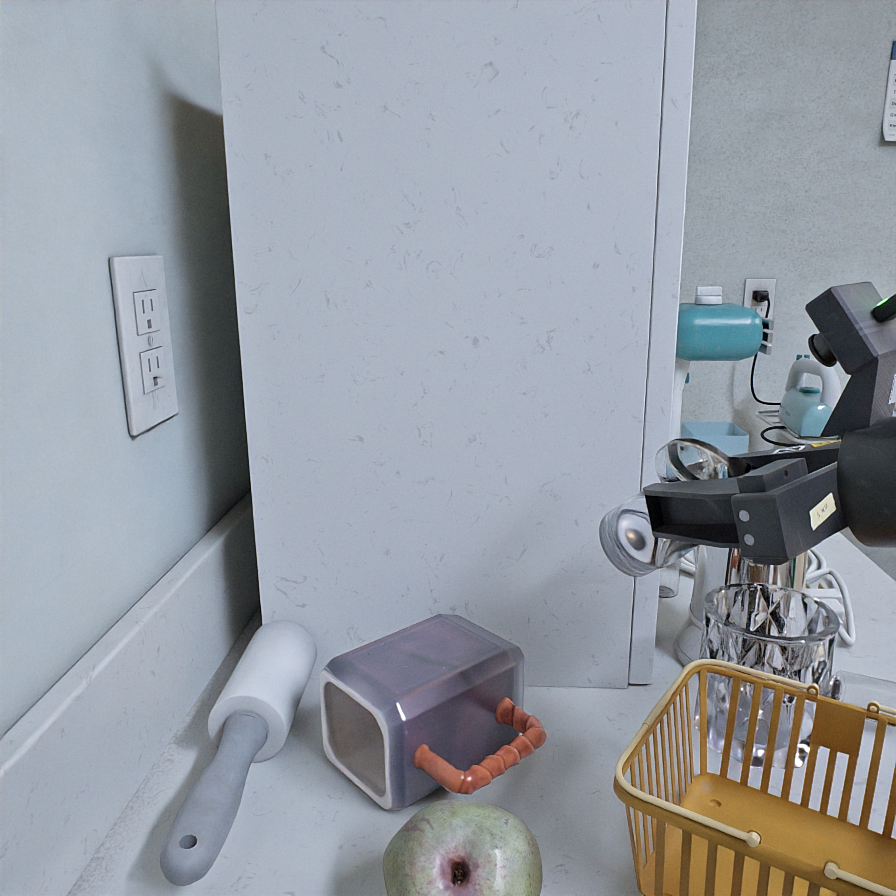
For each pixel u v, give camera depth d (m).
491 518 0.546
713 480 0.361
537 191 0.486
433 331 0.514
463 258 0.500
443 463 0.538
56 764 0.381
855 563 0.791
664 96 0.468
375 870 0.408
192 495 0.596
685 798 0.444
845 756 0.493
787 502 0.295
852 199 1.713
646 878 0.391
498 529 0.548
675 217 0.486
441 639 0.499
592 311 0.503
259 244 0.507
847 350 0.313
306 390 0.531
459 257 0.500
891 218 1.717
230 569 0.631
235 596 0.644
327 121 0.484
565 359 0.512
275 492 0.553
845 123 1.673
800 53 1.643
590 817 0.445
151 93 0.516
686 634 0.612
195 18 0.587
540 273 0.499
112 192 0.466
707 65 1.664
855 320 0.309
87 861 0.409
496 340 0.512
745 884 0.391
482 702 0.470
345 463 0.543
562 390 0.518
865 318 0.314
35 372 0.391
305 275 0.510
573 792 0.466
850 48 1.633
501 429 0.528
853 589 0.732
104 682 0.428
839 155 1.691
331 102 0.481
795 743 0.433
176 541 0.567
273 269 0.511
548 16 0.459
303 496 0.552
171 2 0.544
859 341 0.309
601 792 0.465
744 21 1.635
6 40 0.362
